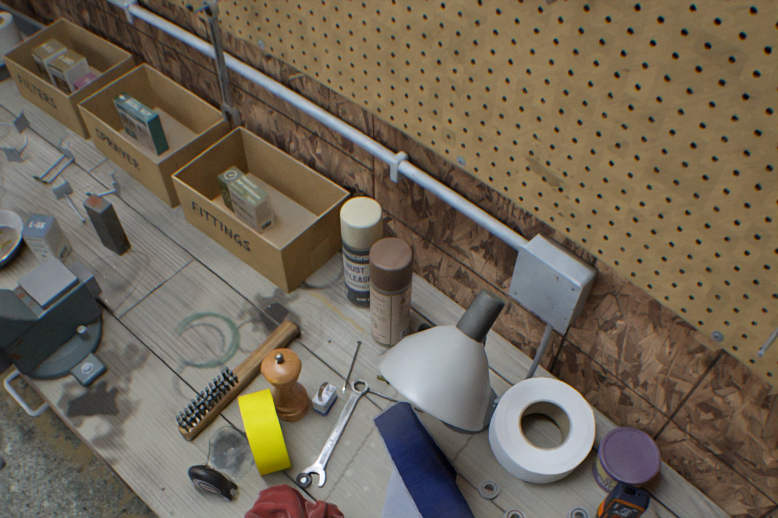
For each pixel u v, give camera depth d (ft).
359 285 3.711
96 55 4.578
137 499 6.248
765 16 1.582
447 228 3.481
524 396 3.430
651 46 1.902
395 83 2.828
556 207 2.719
